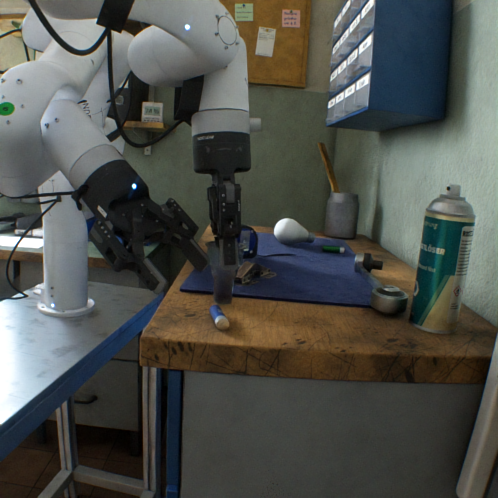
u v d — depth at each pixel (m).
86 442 1.612
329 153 1.895
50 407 0.641
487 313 0.605
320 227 1.957
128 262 0.486
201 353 0.468
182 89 0.522
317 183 1.920
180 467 0.518
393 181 1.089
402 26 0.752
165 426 1.672
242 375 0.478
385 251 1.066
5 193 0.549
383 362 0.469
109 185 0.518
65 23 0.622
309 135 1.881
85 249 0.929
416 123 0.912
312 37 1.802
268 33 1.784
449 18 0.746
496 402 0.438
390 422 0.489
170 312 0.546
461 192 0.716
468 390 0.481
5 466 1.406
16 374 0.649
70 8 0.385
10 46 1.806
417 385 0.480
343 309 0.608
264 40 1.790
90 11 0.387
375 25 0.752
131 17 0.393
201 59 0.451
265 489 0.508
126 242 0.529
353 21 0.945
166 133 0.539
